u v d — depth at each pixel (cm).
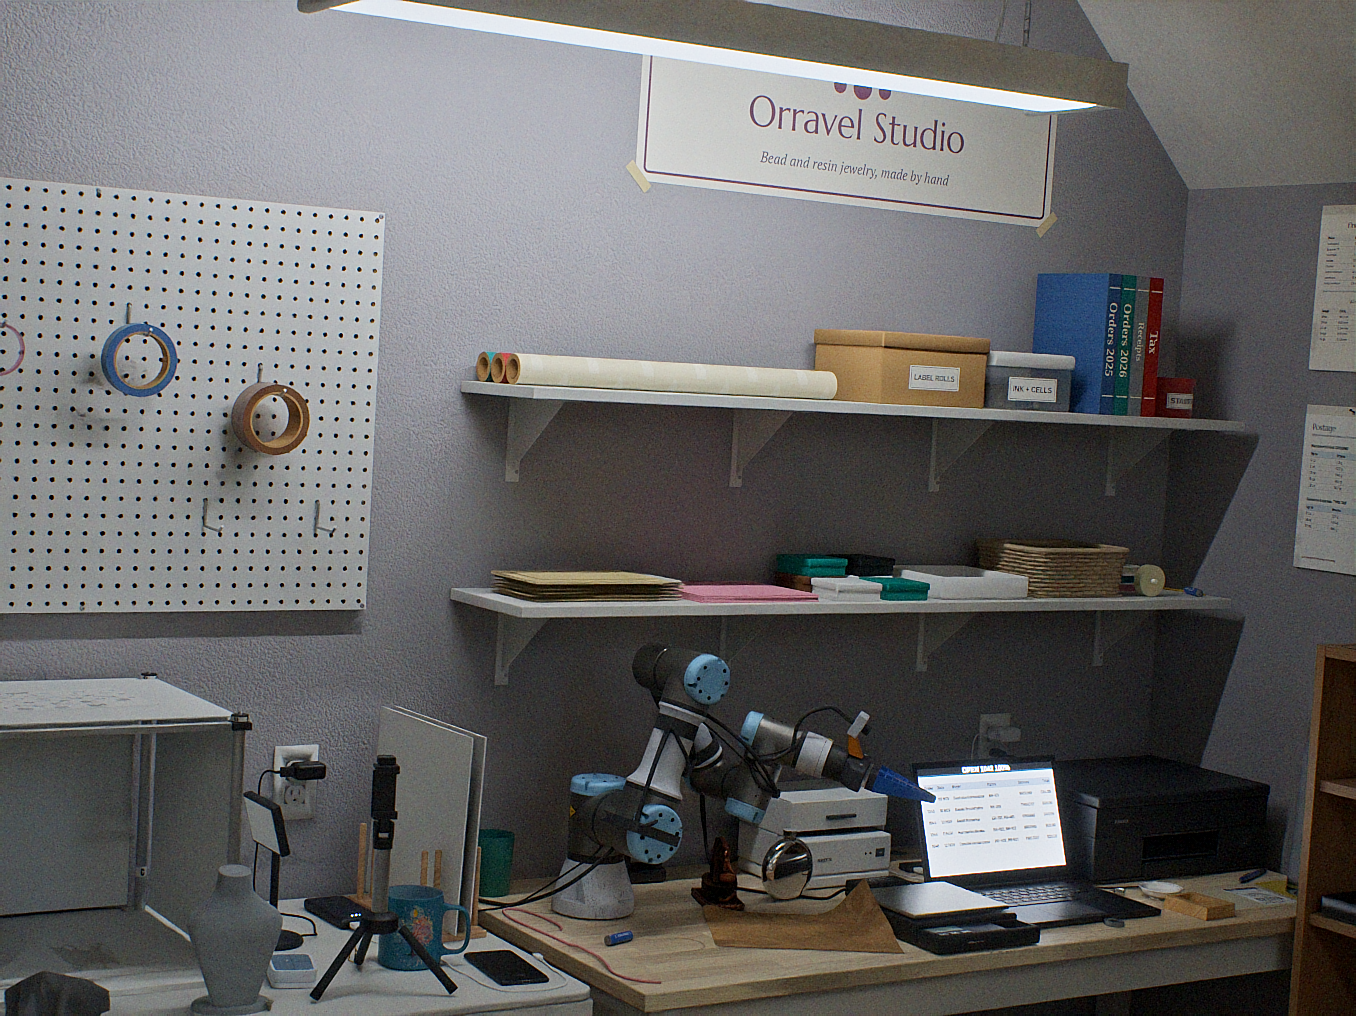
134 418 323.3
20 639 319.8
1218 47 397.1
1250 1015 417.4
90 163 318.9
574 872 343.8
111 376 314.3
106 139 319.8
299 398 328.6
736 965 321.5
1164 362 434.1
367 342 341.7
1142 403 402.1
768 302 383.4
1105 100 326.6
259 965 285.9
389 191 343.9
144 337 323.0
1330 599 402.5
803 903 361.1
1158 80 415.2
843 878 373.6
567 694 369.1
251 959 285.2
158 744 325.5
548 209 359.0
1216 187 427.0
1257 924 367.9
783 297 384.9
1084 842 387.2
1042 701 425.2
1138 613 422.3
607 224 365.0
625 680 374.9
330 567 342.3
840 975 322.2
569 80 358.9
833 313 390.9
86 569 321.5
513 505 360.5
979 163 405.1
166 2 322.7
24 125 313.5
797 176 384.1
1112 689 434.6
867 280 394.2
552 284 360.6
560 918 342.3
